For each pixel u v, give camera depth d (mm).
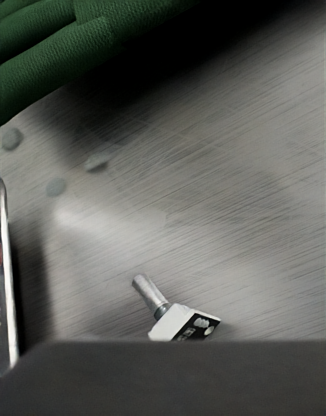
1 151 256
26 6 219
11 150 252
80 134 229
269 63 187
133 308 186
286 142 174
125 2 188
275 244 165
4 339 180
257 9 198
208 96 197
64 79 205
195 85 202
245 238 171
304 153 169
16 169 245
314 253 157
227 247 173
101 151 219
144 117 212
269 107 181
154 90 213
